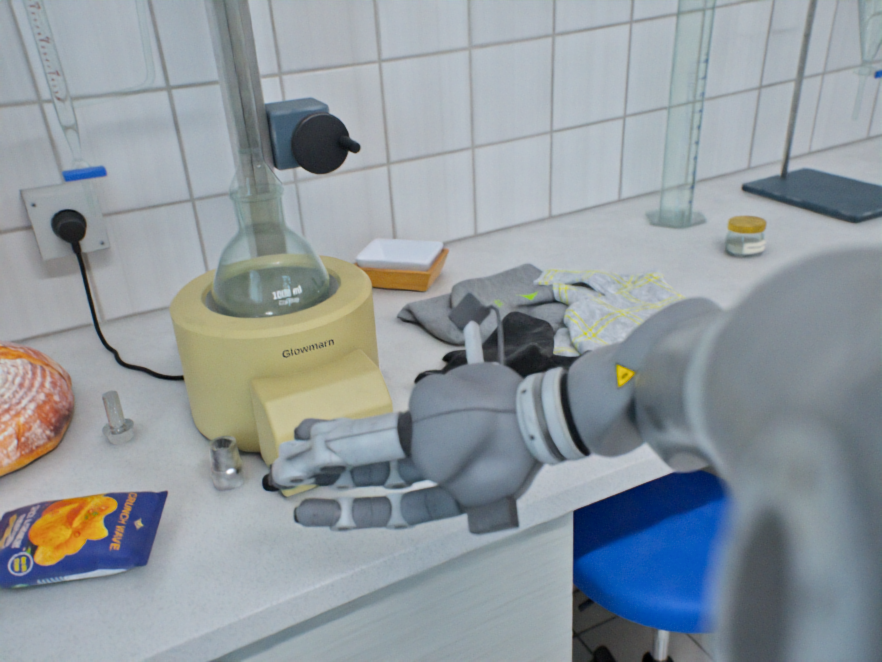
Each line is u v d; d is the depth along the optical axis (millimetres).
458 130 1331
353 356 850
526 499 789
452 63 1283
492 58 1310
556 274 1224
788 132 1507
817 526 108
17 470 887
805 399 133
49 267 1136
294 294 842
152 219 1170
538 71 1356
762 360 205
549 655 951
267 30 1145
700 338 309
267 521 784
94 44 1062
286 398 787
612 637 1793
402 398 963
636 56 1431
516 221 1449
